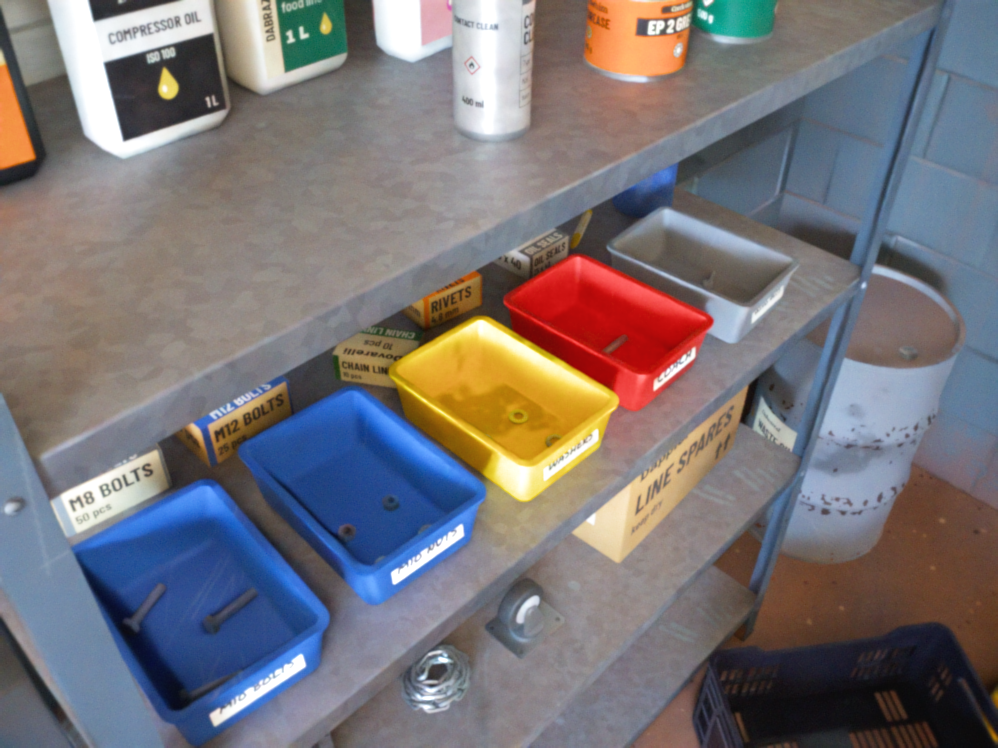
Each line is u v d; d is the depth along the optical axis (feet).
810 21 3.289
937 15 3.572
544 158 2.371
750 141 6.570
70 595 1.668
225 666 2.692
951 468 7.528
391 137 2.452
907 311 6.241
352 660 2.735
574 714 5.511
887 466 6.307
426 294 2.045
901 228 6.884
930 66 3.749
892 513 7.342
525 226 2.199
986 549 7.057
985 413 7.073
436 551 2.922
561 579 4.647
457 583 2.966
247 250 2.001
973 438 7.250
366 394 3.310
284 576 2.682
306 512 2.867
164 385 1.644
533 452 3.425
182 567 2.973
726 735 5.200
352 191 2.215
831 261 4.530
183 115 2.347
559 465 3.226
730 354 3.929
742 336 3.974
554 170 2.319
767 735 5.778
